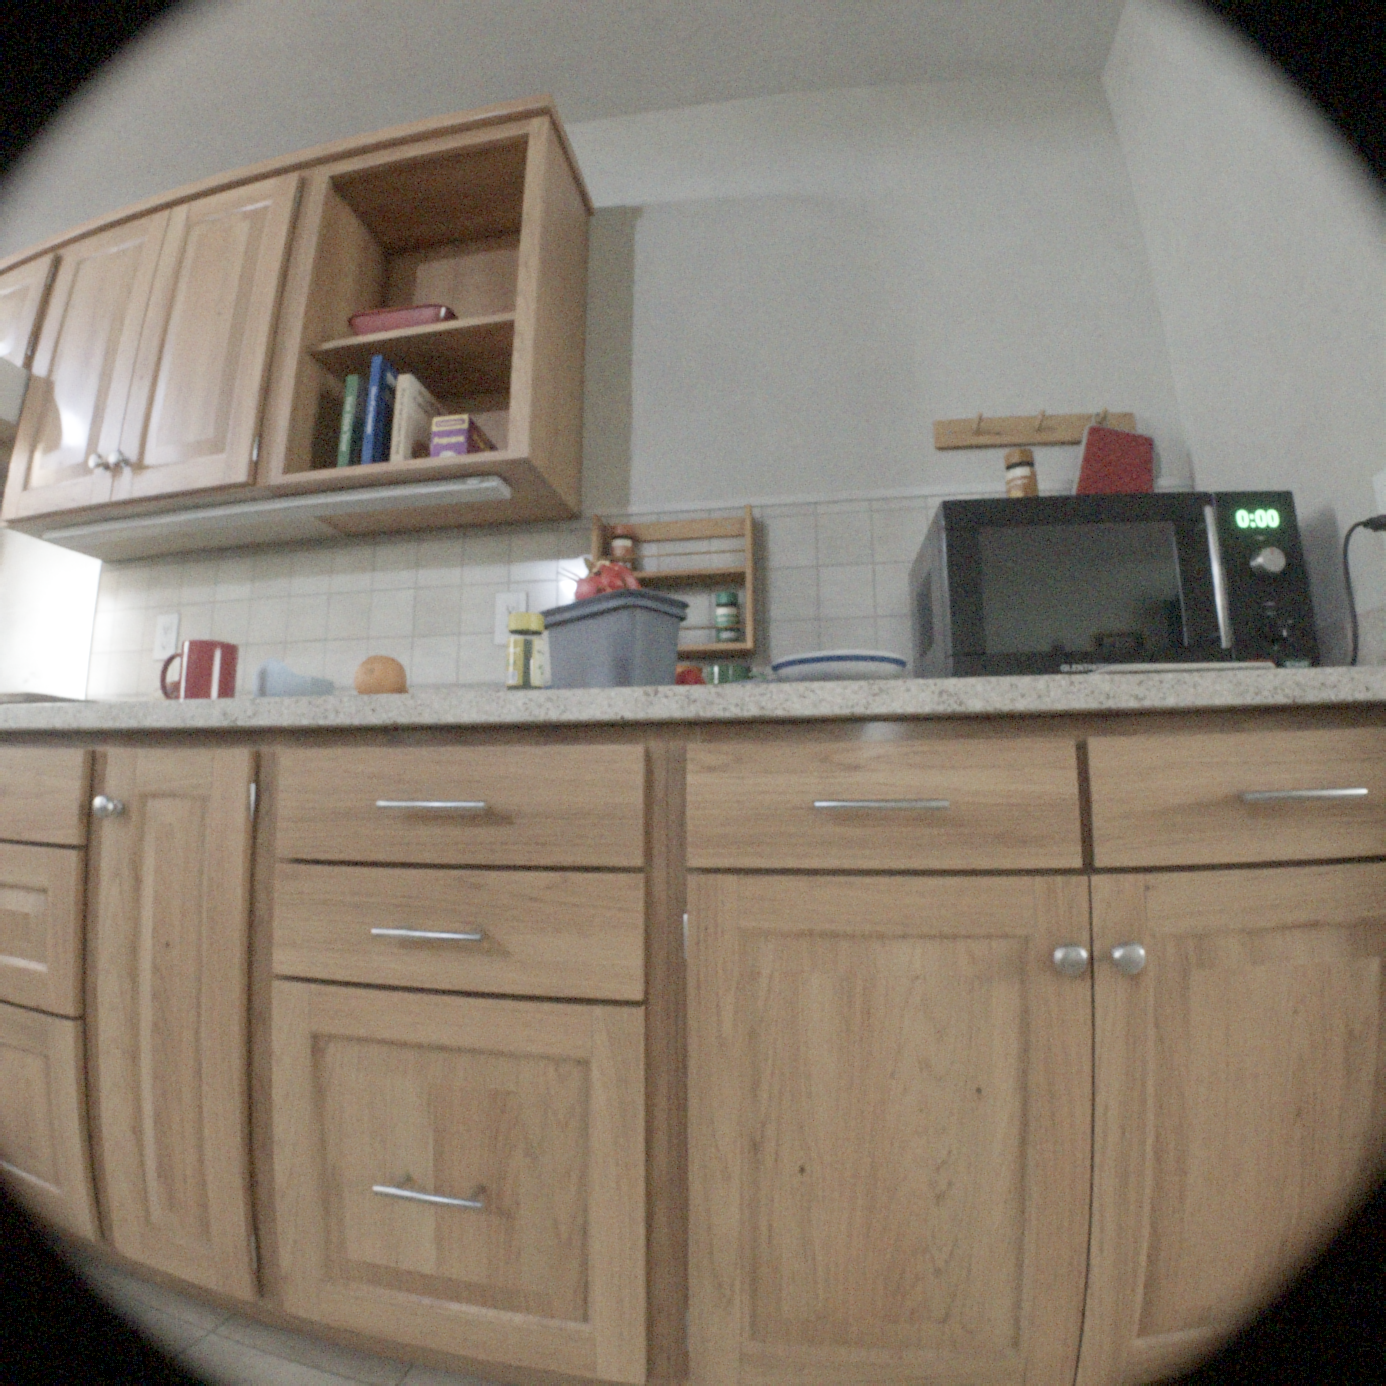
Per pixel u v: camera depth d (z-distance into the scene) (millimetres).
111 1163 891
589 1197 792
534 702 853
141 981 927
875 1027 770
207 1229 863
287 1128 857
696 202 1638
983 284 1498
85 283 1521
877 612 1428
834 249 1565
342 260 1558
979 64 1533
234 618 1668
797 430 1517
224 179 1480
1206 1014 716
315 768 919
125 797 964
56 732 1027
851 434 1497
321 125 1677
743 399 1546
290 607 1645
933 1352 709
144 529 1488
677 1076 814
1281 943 716
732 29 1475
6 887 992
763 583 1473
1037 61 1506
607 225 1667
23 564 1817
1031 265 1487
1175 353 1385
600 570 1023
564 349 1477
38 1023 941
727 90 1639
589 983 825
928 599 1150
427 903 869
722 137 1656
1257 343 1100
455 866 892
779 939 806
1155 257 1418
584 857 847
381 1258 816
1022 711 767
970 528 1009
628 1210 780
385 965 867
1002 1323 703
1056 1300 693
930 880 782
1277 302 1028
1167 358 1412
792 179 1608
